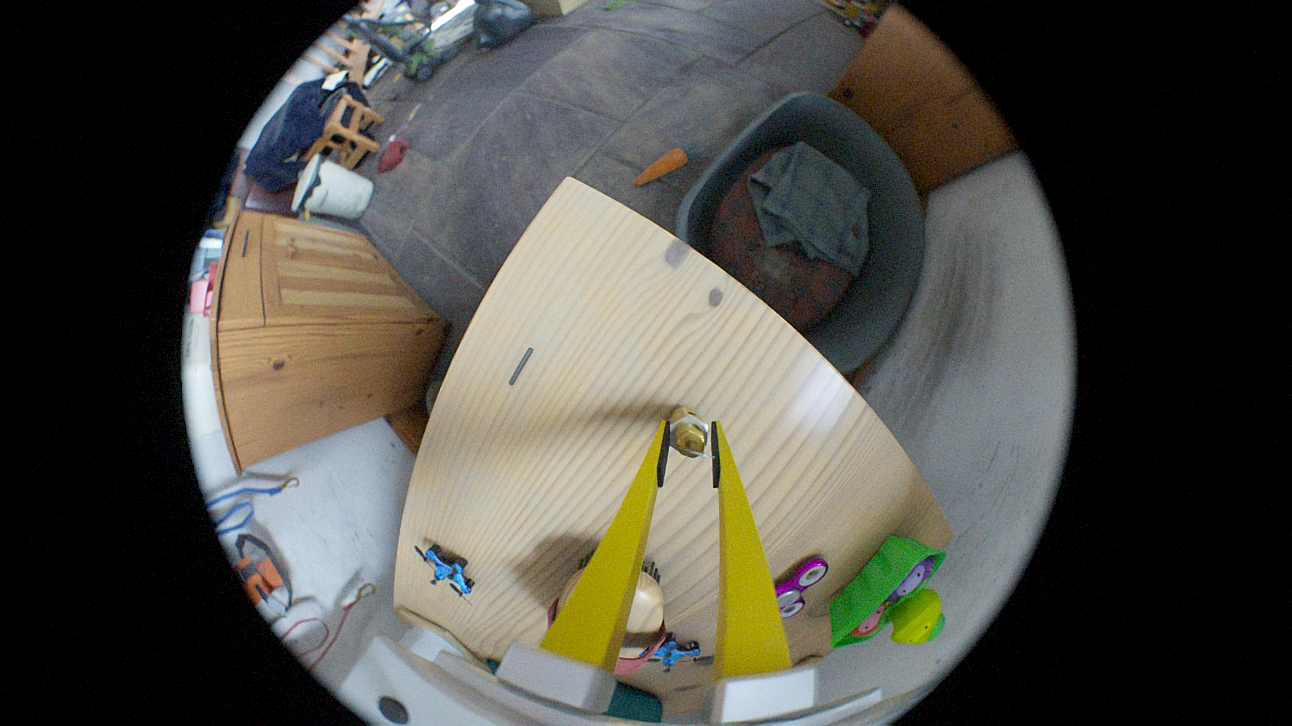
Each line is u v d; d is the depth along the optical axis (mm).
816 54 519
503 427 149
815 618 144
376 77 715
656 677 172
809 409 130
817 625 145
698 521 143
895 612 78
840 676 104
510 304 141
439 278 818
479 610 182
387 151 714
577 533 152
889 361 464
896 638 54
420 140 774
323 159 430
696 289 130
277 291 220
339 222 877
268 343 192
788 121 520
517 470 151
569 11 602
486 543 163
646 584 118
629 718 141
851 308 618
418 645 162
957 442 200
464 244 796
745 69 607
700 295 130
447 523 167
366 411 591
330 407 433
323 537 251
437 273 817
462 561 164
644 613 112
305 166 406
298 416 318
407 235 824
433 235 806
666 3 556
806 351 127
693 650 144
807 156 541
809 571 129
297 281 299
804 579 130
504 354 144
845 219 541
